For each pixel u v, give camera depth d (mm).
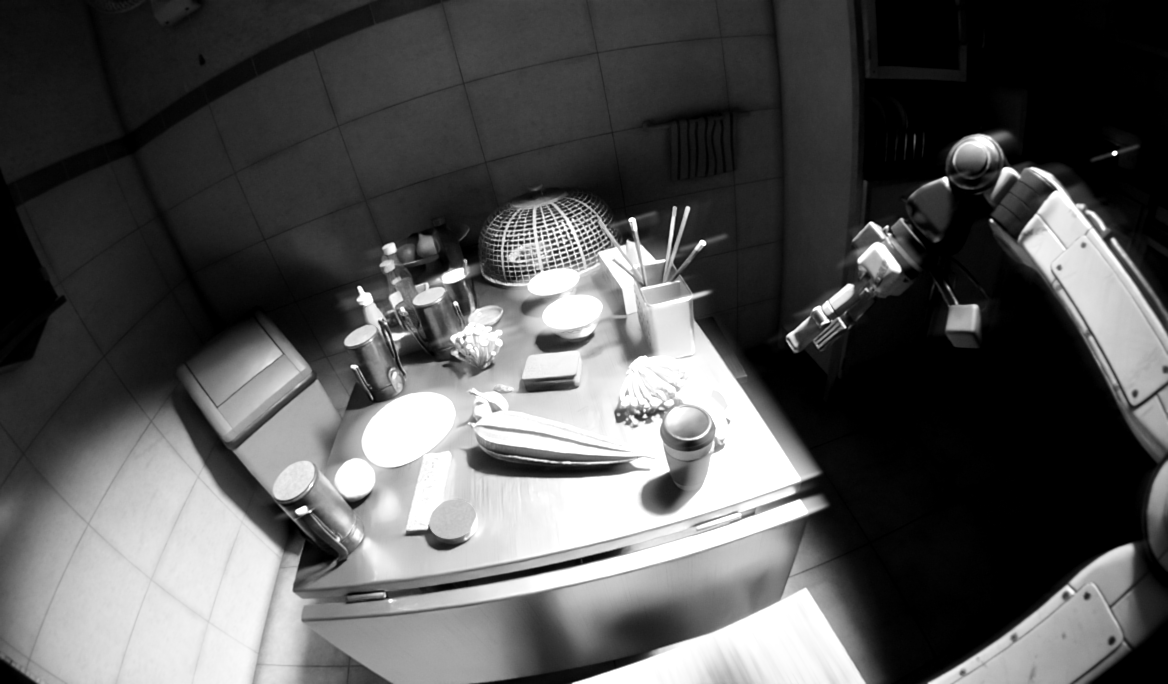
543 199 1108
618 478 589
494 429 622
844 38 871
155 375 1050
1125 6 569
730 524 528
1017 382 1321
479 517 579
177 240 1207
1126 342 116
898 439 1323
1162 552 67
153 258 1100
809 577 1057
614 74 1191
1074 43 1067
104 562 678
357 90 1098
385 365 806
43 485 562
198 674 822
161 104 948
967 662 145
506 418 633
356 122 1151
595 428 673
